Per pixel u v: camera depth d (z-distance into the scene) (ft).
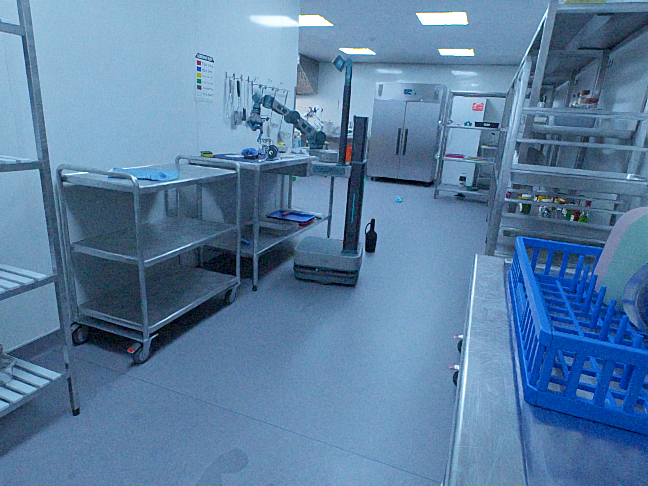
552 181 5.457
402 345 7.738
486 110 27.929
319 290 9.965
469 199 24.385
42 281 4.700
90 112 6.828
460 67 27.843
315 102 32.043
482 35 19.004
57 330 6.904
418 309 9.302
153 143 8.232
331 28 19.705
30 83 4.251
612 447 1.486
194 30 8.790
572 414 1.637
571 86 12.998
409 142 27.503
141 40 7.549
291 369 6.768
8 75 5.594
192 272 8.871
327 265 10.090
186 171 7.686
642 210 2.326
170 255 6.671
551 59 10.991
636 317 2.104
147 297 7.560
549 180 5.465
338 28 19.602
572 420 1.613
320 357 7.165
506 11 14.961
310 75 30.078
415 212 19.686
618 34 7.899
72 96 6.491
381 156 28.403
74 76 6.468
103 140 7.147
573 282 2.794
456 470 1.239
